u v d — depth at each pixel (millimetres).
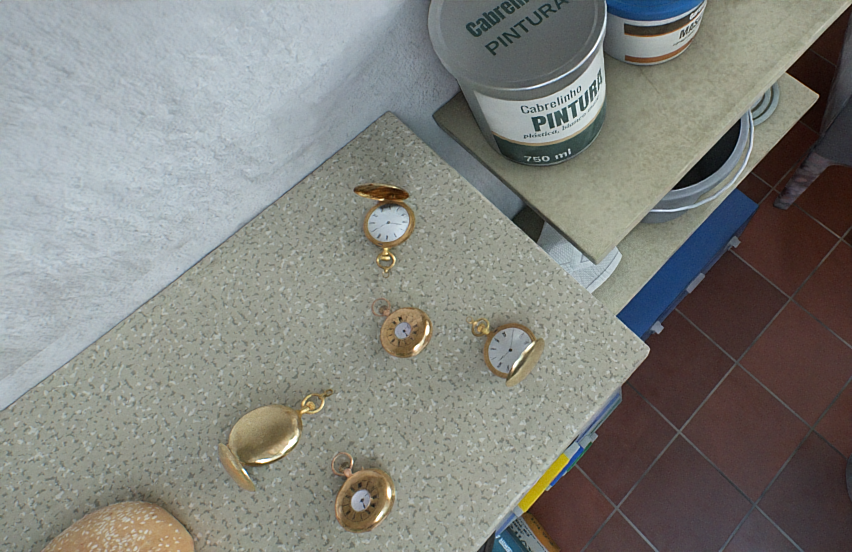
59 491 350
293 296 386
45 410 367
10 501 350
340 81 385
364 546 332
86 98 281
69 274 337
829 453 1162
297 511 340
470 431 352
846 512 1125
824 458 1159
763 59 488
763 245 1322
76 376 373
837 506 1129
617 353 365
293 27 334
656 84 483
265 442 327
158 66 294
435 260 392
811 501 1133
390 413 357
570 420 352
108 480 351
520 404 356
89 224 325
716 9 508
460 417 355
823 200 1356
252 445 324
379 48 392
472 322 370
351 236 400
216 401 364
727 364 1229
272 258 397
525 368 332
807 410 1192
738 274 1299
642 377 1226
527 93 348
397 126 431
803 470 1153
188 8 287
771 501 1135
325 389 364
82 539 316
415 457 348
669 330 1259
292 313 382
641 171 454
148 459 354
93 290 356
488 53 355
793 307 1268
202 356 374
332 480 345
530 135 406
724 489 1145
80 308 358
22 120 270
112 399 367
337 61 373
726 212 1152
